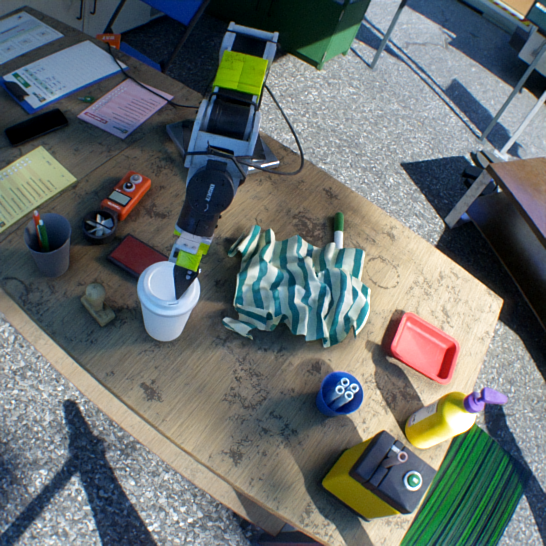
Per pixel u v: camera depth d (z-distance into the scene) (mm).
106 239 811
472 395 651
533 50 3467
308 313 811
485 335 952
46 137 925
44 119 941
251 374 766
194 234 629
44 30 1158
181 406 703
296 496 669
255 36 633
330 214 1015
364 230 1017
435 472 591
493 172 1927
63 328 714
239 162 546
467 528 1426
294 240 903
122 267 796
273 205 984
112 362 709
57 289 747
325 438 737
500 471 1592
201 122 575
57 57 1087
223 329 798
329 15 2453
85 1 1971
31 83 1004
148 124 1025
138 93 1075
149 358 732
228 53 615
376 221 1044
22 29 1141
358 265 913
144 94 1078
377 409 790
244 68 612
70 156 913
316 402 763
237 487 660
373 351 854
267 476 677
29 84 1000
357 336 863
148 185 897
